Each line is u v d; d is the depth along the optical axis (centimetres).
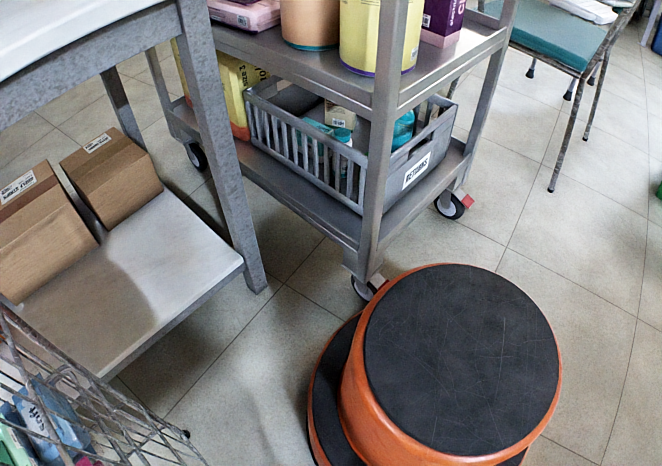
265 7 67.0
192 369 85.9
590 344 86.1
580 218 112.5
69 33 32.9
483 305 48.5
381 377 43.2
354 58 56.4
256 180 93.2
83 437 33.3
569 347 86.2
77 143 141.7
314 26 59.9
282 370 86.0
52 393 33.8
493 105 151.3
